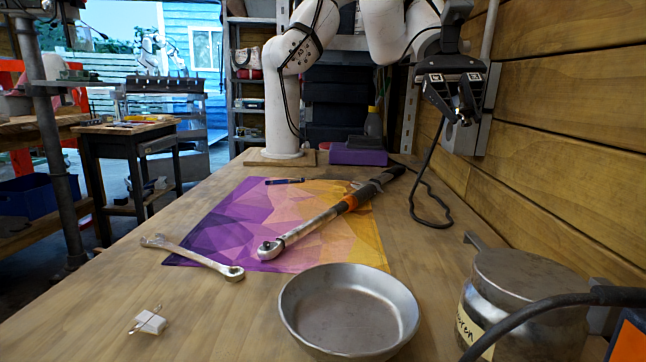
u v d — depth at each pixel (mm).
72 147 2332
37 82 1432
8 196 1717
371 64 2206
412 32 563
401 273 387
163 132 2211
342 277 337
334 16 770
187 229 477
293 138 886
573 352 226
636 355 106
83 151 2043
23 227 1612
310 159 882
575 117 365
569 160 370
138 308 312
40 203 1803
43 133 1587
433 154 895
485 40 553
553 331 223
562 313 218
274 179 728
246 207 565
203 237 453
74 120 1881
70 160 4189
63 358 255
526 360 229
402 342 237
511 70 507
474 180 621
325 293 327
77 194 2059
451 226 523
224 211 544
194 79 2852
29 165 2477
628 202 293
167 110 5727
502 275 250
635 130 290
